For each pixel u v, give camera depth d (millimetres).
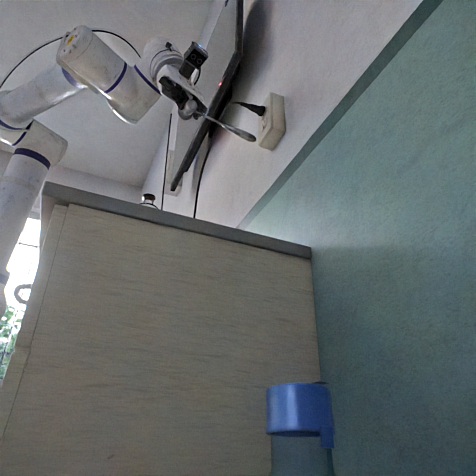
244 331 623
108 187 3591
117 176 3602
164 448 506
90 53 989
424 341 477
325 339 655
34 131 1426
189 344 577
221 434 542
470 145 477
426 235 508
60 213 585
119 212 618
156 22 2395
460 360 431
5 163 3294
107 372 517
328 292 674
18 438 452
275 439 570
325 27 900
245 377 591
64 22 2410
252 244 699
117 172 3555
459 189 478
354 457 543
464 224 461
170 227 649
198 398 550
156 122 3054
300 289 704
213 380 569
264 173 1048
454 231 471
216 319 612
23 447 451
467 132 485
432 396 453
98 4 2316
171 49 1027
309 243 764
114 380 516
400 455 476
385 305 547
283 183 928
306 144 863
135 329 555
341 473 559
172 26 2415
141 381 529
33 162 1416
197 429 532
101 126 3095
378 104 659
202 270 639
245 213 1113
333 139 765
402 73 620
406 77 609
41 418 467
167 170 2025
